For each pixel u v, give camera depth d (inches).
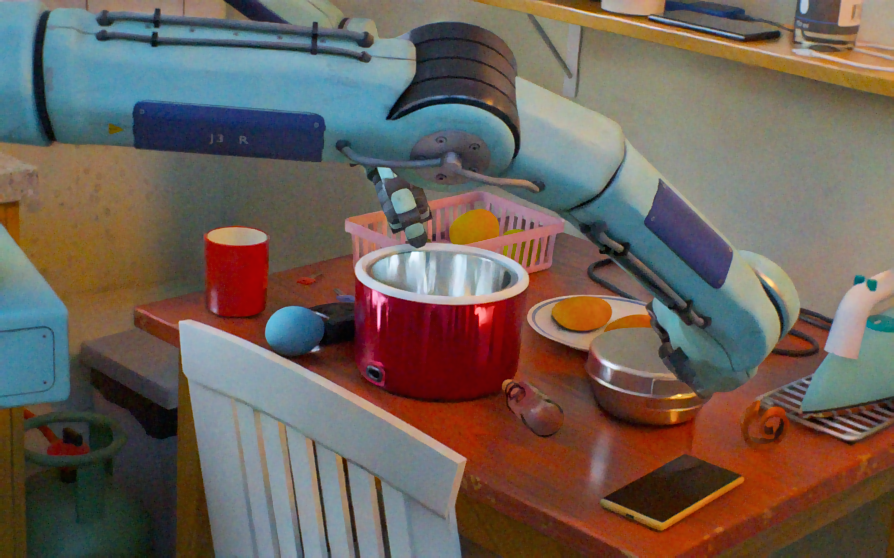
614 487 65.00
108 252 115.57
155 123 44.59
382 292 70.81
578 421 70.86
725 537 62.41
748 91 86.51
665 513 62.28
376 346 71.93
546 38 92.20
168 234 118.94
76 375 116.55
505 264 75.41
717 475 65.71
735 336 53.53
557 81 95.91
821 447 69.85
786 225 86.40
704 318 52.53
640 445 68.91
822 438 70.74
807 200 85.17
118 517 99.47
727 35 78.68
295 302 82.64
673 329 59.91
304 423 66.76
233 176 120.11
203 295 82.78
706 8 83.68
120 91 44.17
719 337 53.68
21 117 44.16
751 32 78.75
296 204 115.47
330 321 77.38
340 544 68.84
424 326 70.39
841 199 83.70
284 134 45.00
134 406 109.37
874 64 75.06
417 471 63.00
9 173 80.63
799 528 70.78
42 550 96.99
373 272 73.75
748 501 64.55
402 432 63.04
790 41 79.28
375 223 88.67
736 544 63.19
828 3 75.66
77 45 44.03
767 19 84.83
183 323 73.39
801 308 85.64
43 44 43.95
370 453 64.39
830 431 70.41
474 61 45.43
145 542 100.72
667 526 61.78
